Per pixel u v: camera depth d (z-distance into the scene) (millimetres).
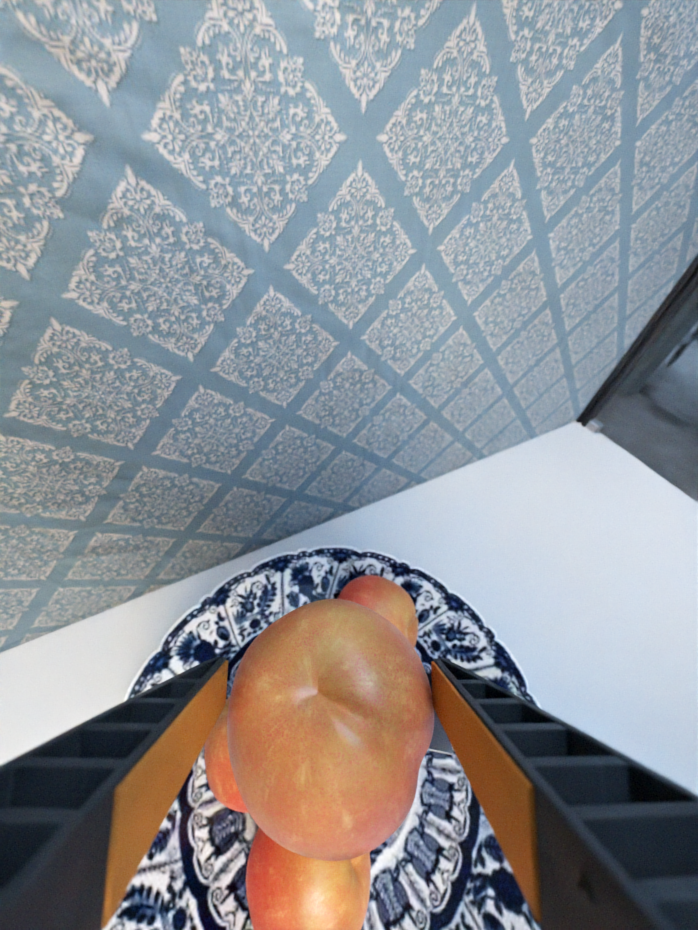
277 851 210
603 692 351
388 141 194
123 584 366
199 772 280
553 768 71
